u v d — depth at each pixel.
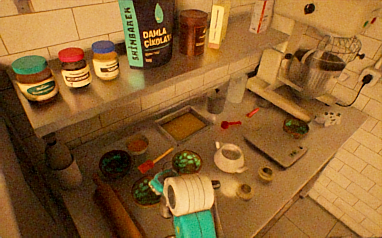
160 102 1.179
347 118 1.340
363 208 1.628
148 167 0.984
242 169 0.947
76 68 0.625
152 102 1.142
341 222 1.804
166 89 1.156
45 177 0.973
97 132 1.022
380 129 1.357
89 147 1.015
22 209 0.356
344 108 1.413
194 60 0.849
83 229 0.792
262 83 1.433
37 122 0.561
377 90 1.295
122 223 0.753
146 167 0.982
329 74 1.149
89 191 0.901
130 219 0.777
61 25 0.707
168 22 0.735
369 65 1.279
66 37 0.734
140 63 0.755
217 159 0.989
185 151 1.029
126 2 0.643
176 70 0.787
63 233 0.690
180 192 0.331
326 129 1.257
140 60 0.748
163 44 0.752
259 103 1.366
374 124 1.371
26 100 0.622
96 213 0.837
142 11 0.670
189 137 1.097
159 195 0.899
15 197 0.350
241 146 1.127
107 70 0.684
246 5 1.198
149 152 1.066
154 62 0.767
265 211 0.880
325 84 1.188
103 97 0.651
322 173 1.778
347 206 1.720
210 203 0.349
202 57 0.871
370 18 0.997
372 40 1.226
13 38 0.648
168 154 1.064
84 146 0.995
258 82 1.439
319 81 1.179
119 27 0.828
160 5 0.695
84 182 0.929
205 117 1.213
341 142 1.187
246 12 1.213
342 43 1.339
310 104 1.424
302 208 1.875
